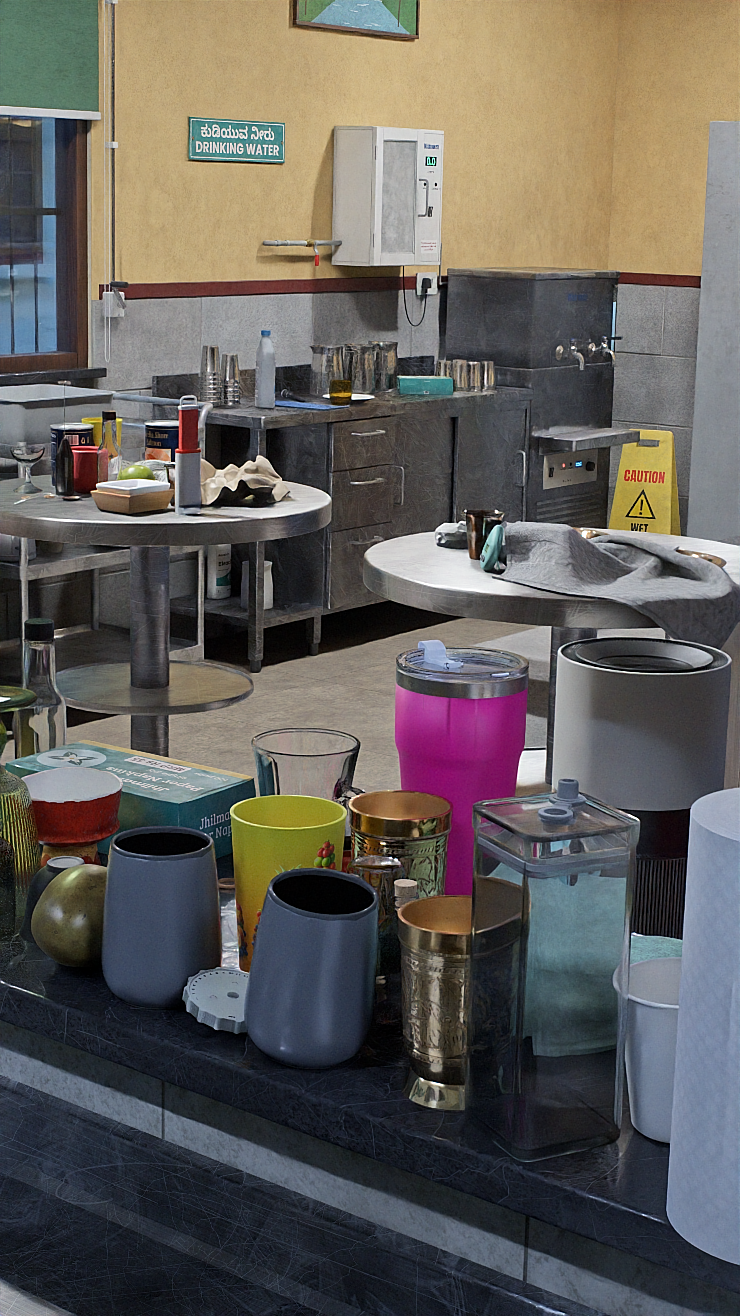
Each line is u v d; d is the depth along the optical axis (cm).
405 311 810.0
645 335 917.5
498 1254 126.5
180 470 374.2
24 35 633.8
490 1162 120.5
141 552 399.2
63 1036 141.8
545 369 812.6
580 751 283.3
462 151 824.5
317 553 716.3
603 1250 121.6
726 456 846.2
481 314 815.3
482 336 816.6
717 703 282.0
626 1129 124.7
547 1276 124.4
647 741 278.7
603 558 322.6
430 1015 125.5
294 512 382.6
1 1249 138.7
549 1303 122.0
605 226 916.7
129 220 684.7
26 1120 148.1
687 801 281.8
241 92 717.9
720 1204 108.9
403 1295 128.4
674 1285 118.8
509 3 834.5
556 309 812.2
